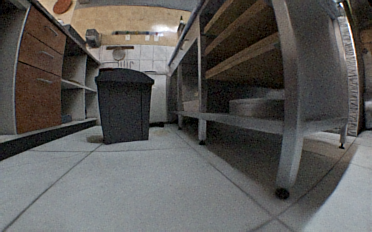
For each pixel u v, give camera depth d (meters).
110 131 0.785
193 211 0.256
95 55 1.605
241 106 0.504
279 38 0.242
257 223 0.199
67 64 1.139
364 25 0.777
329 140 0.685
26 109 0.443
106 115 0.749
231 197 0.297
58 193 0.240
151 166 0.495
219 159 0.564
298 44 0.212
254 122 0.362
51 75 0.657
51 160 0.424
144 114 0.891
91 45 1.558
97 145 0.739
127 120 0.844
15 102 0.358
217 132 1.232
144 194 0.313
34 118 0.513
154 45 1.854
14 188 0.176
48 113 0.655
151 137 1.026
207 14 0.736
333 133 0.901
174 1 1.846
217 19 0.563
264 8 0.286
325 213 0.159
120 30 1.668
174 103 2.037
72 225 0.163
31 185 0.224
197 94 0.957
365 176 0.193
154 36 1.829
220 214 0.241
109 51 1.664
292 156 0.236
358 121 0.661
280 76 0.551
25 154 0.412
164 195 0.315
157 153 0.651
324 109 0.353
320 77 0.328
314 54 0.307
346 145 0.514
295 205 0.218
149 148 0.734
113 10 1.578
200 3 0.641
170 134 1.154
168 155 0.625
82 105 1.257
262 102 0.437
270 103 0.423
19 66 0.352
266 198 0.270
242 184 0.352
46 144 0.639
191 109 1.099
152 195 0.312
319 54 0.324
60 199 0.221
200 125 0.791
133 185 0.352
